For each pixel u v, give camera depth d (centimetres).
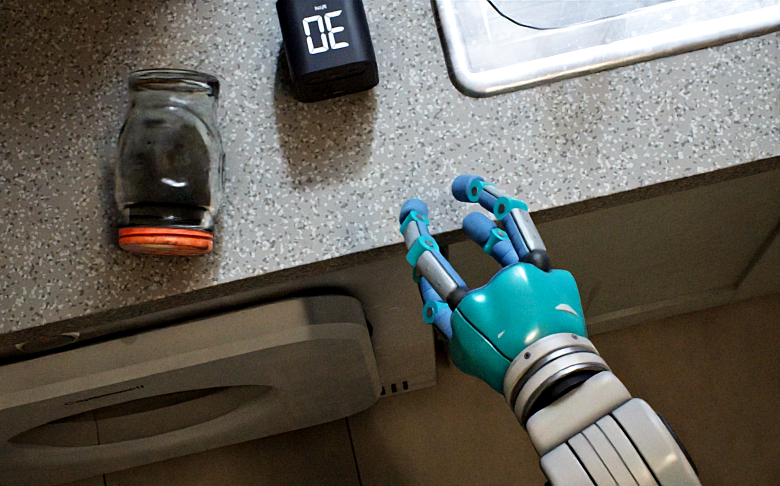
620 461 88.2
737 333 206.8
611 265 162.6
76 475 180.5
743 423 204.0
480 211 117.7
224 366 143.9
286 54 116.0
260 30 121.8
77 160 119.9
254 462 205.3
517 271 96.3
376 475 204.3
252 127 120.0
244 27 121.9
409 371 190.9
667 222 150.7
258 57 121.3
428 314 104.2
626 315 185.4
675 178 117.8
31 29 122.5
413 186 118.4
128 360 140.5
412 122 119.6
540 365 93.6
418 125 119.5
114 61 121.6
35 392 140.4
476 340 96.2
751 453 203.1
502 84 119.6
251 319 140.9
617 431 89.2
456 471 204.0
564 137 118.8
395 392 203.3
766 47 119.9
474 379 206.7
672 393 205.3
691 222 152.8
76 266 117.9
